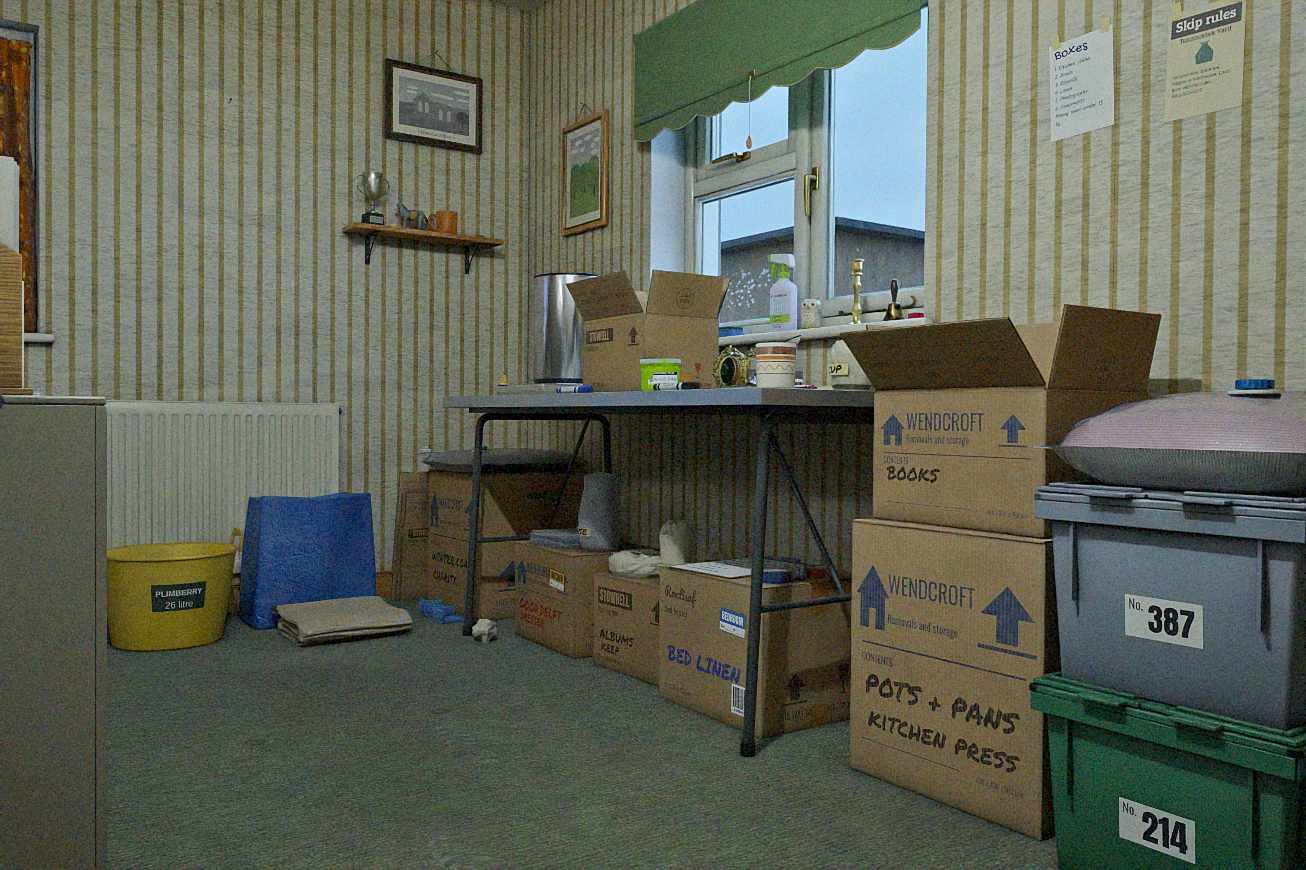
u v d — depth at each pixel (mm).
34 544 1311
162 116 3436
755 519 2106
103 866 1363
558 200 4028
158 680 2654
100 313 3341
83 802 1348
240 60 3576
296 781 1930
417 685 2626
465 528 3537
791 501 2922
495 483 3474
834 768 2027
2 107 3198
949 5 2459
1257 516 1305
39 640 1316
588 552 2991
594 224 3765
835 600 2231
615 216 3686
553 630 3025
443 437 4038
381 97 3869
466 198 4076
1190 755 1392
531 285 4216
